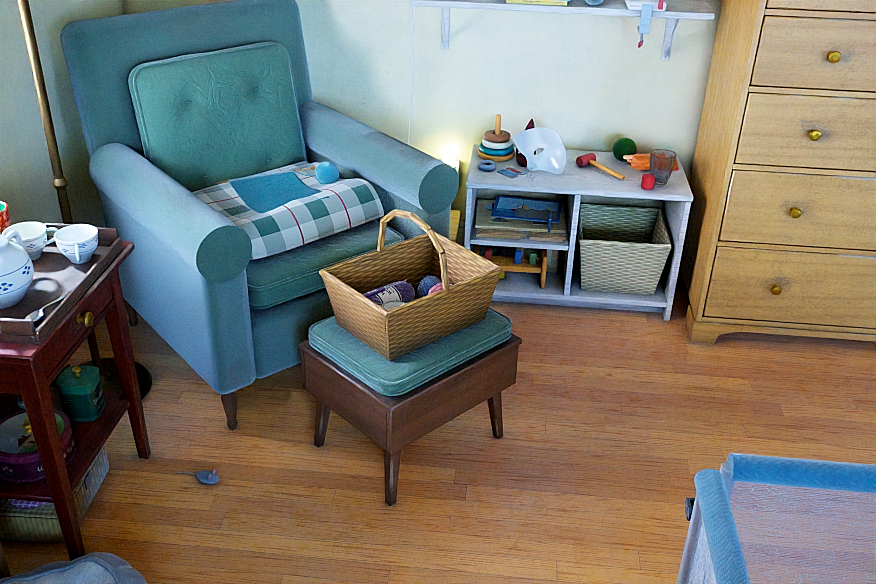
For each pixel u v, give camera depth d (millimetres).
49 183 2596
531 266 2959
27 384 1716
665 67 2904
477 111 3044
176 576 1961
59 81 2611
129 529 2079
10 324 1649
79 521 2085
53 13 2551
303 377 2247
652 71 2915
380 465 2293
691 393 2595
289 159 2784
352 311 2069
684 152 3041
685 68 2899
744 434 2436
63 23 2610
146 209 2251
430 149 3130
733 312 2770
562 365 2704
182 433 2385
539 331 2869
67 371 2100
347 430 2412
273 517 2123
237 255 2139
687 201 2727
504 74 2971
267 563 1999
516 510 2162
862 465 1242
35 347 1659
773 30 2340
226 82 2596
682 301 3056
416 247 2271
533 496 2206
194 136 2570
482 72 2975
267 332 2316
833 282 2684
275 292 2292
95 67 2456
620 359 2740
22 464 1893
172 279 2294
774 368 2717
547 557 2034
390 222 2624
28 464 1896
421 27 2922
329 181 2600
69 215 2271
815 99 2418
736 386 2630
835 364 2743
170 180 2319
